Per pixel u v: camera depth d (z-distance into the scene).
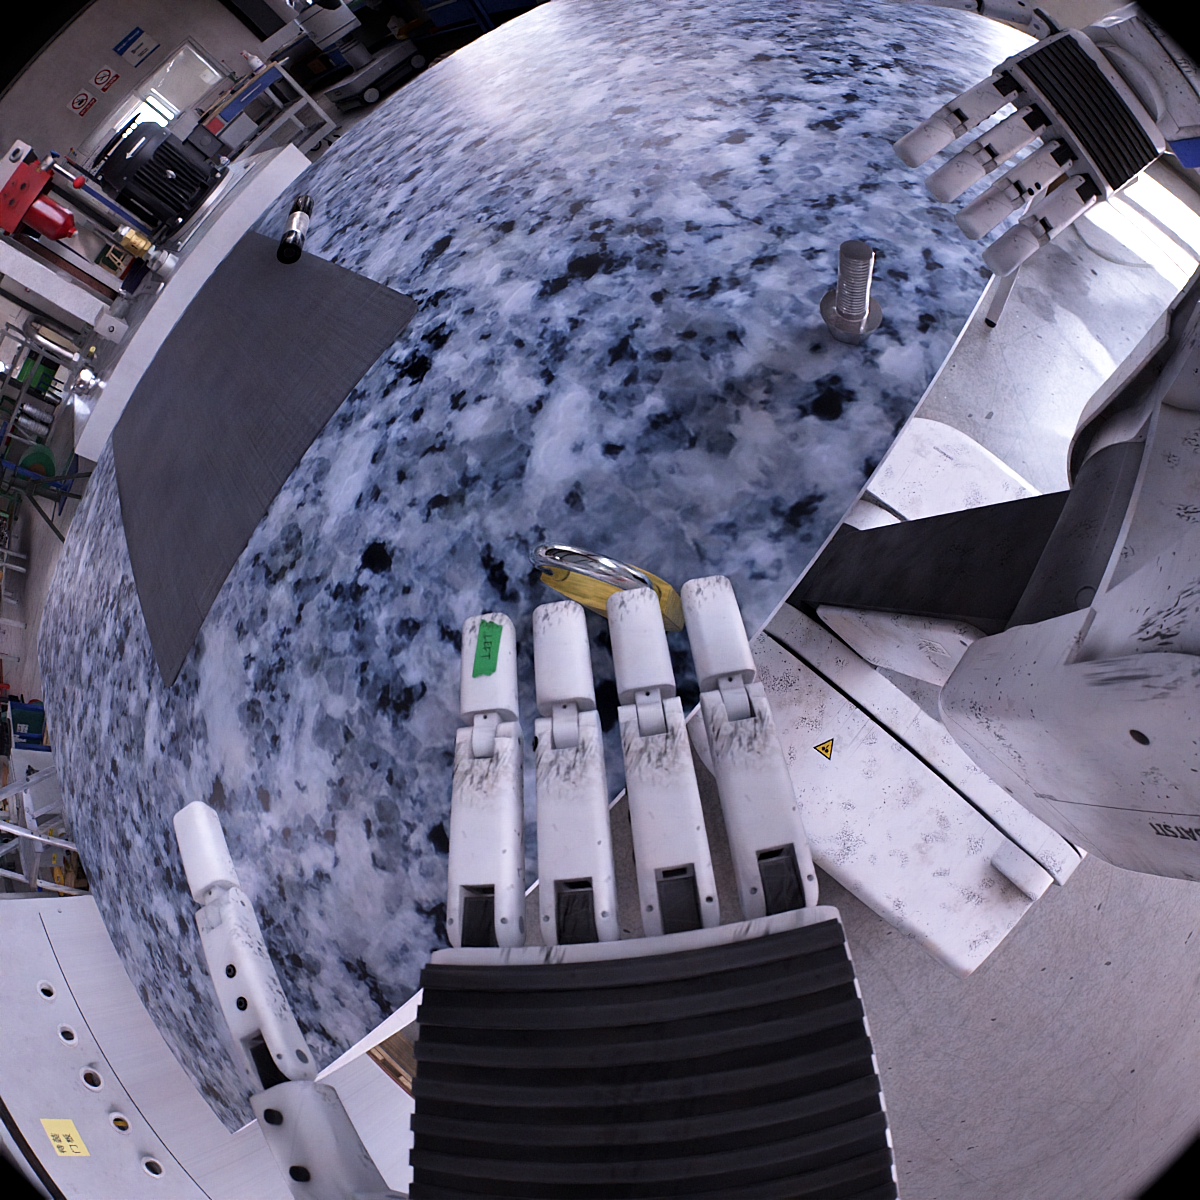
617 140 0.308
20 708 1.684
